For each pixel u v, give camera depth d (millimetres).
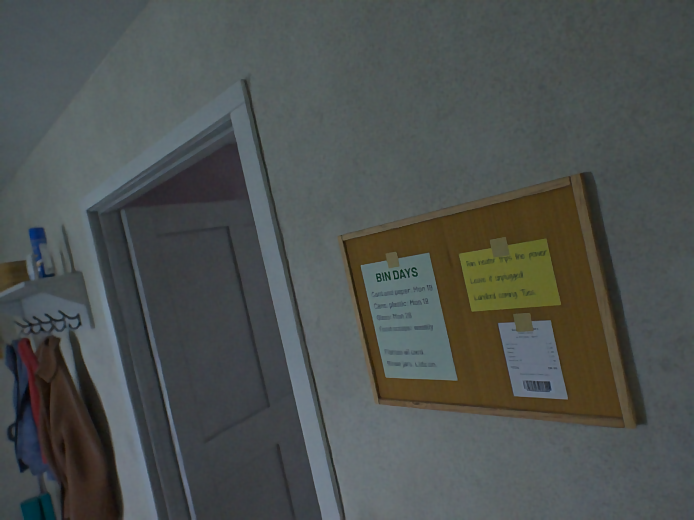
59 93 1529
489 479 699
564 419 589
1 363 2721
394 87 706
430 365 725
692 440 512
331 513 955
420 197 705
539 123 571
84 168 1626
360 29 732
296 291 941
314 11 791
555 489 630
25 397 2344
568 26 533
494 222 618
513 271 609
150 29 1170
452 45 632
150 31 1172
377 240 760
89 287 1788
